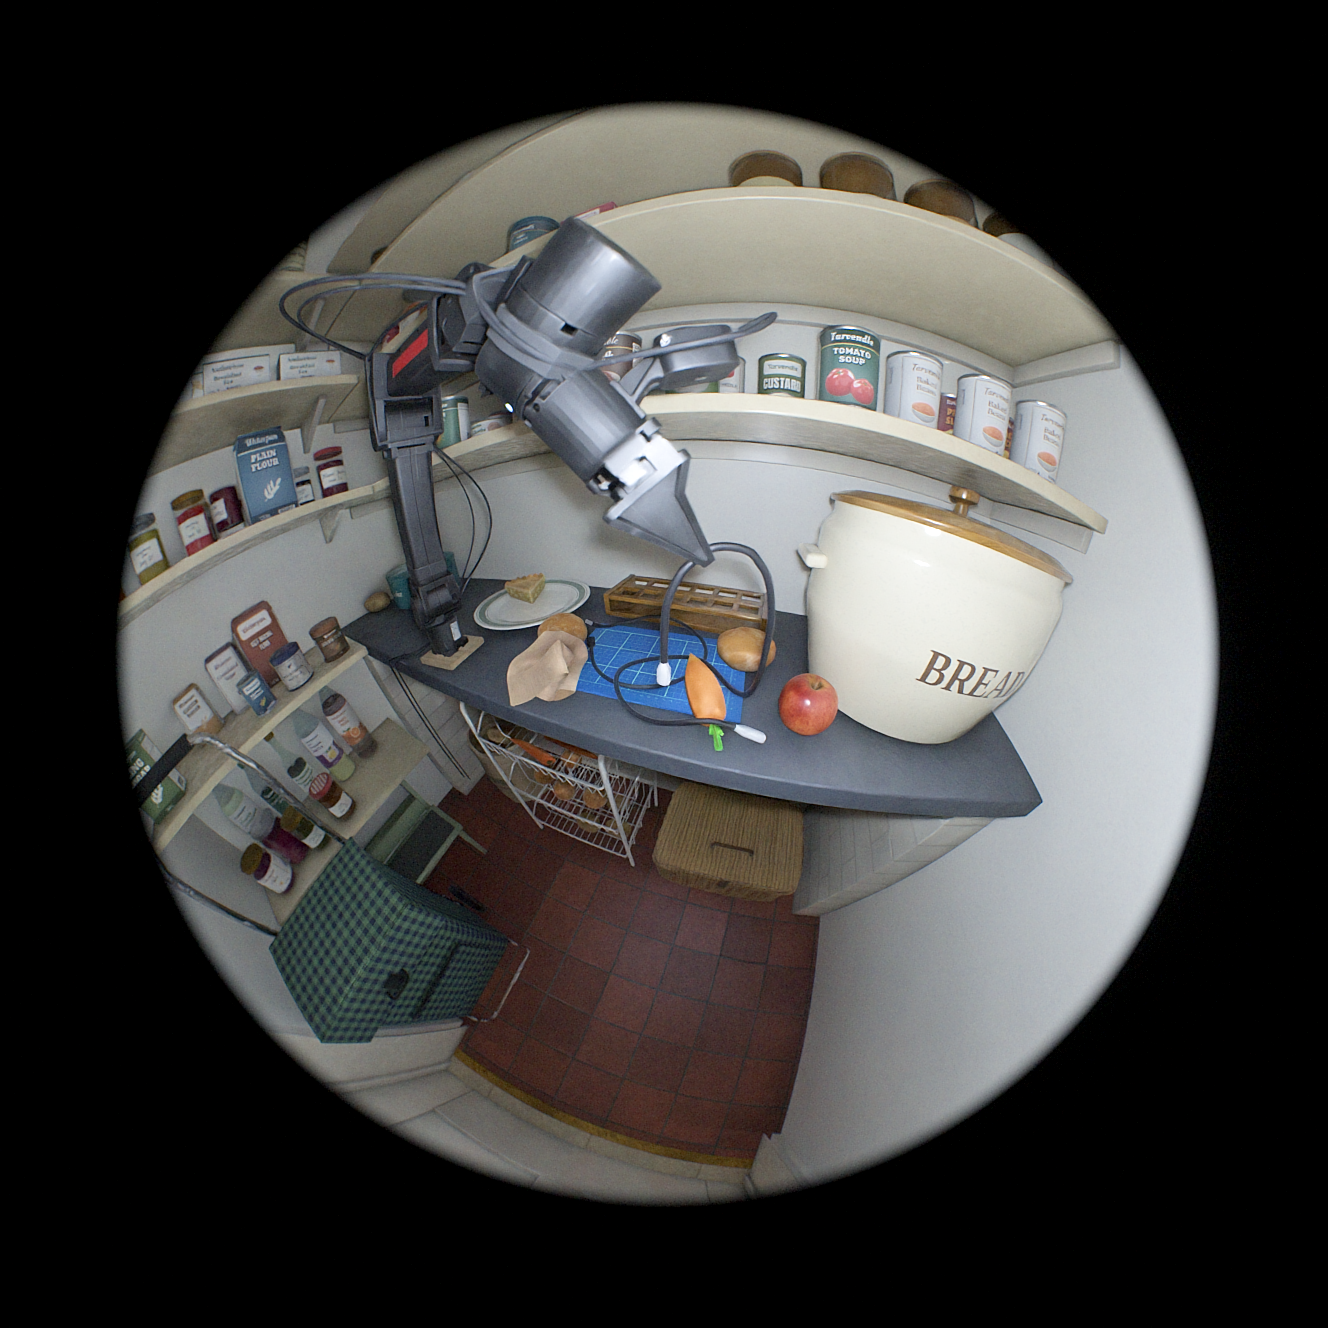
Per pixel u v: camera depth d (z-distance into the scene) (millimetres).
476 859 821
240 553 233
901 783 248
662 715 349
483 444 309
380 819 696
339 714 513
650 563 634
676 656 432
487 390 123
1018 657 170
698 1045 381
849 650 287
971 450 159
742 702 367
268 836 233
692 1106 216
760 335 317
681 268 201
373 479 548
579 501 596
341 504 371
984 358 172
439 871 745
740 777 286
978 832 273
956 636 192
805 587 556
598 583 703
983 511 322
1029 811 186
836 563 278
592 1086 258
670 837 778
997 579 154
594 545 648
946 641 200
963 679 203
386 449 209
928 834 309
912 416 205
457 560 810
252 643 272
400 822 645
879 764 273
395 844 612
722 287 241
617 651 459
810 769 278
